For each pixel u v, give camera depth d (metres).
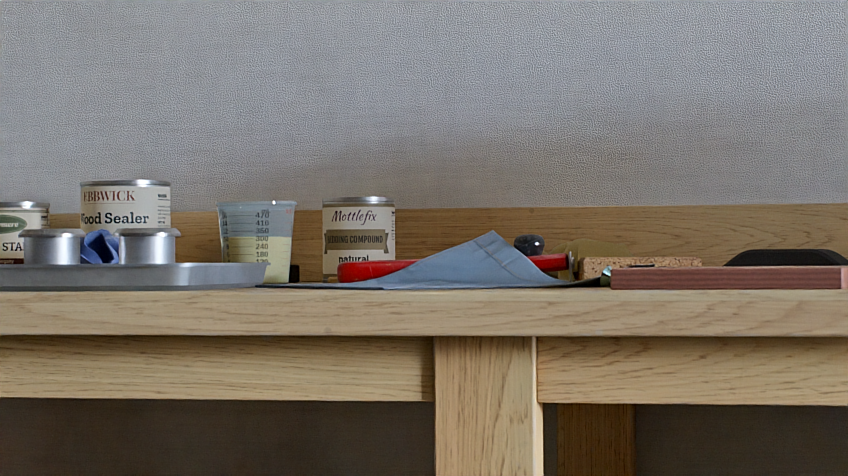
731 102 2.355
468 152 2.428
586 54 2.396
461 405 1.705
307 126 2.475
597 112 2.392
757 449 2.342
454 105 2.433
